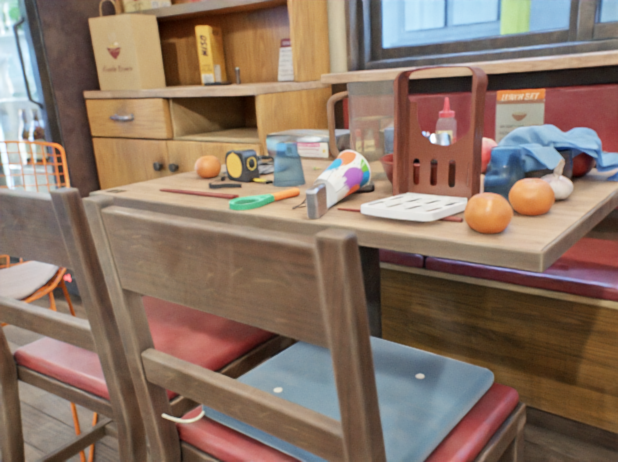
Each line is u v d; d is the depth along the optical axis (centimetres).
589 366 142.1
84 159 252.3
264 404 66.4
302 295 55.9
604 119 164.4
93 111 245.6
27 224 88.5
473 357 160.1
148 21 234.5
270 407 65.9
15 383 116.6
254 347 116.3
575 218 88.5
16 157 286.7
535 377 150.8
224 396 71.0
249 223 105.4
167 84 275.4
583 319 140.2
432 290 162.8
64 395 109.1
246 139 200.9
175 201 119.6
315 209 97.1
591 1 168.5
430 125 195.2
